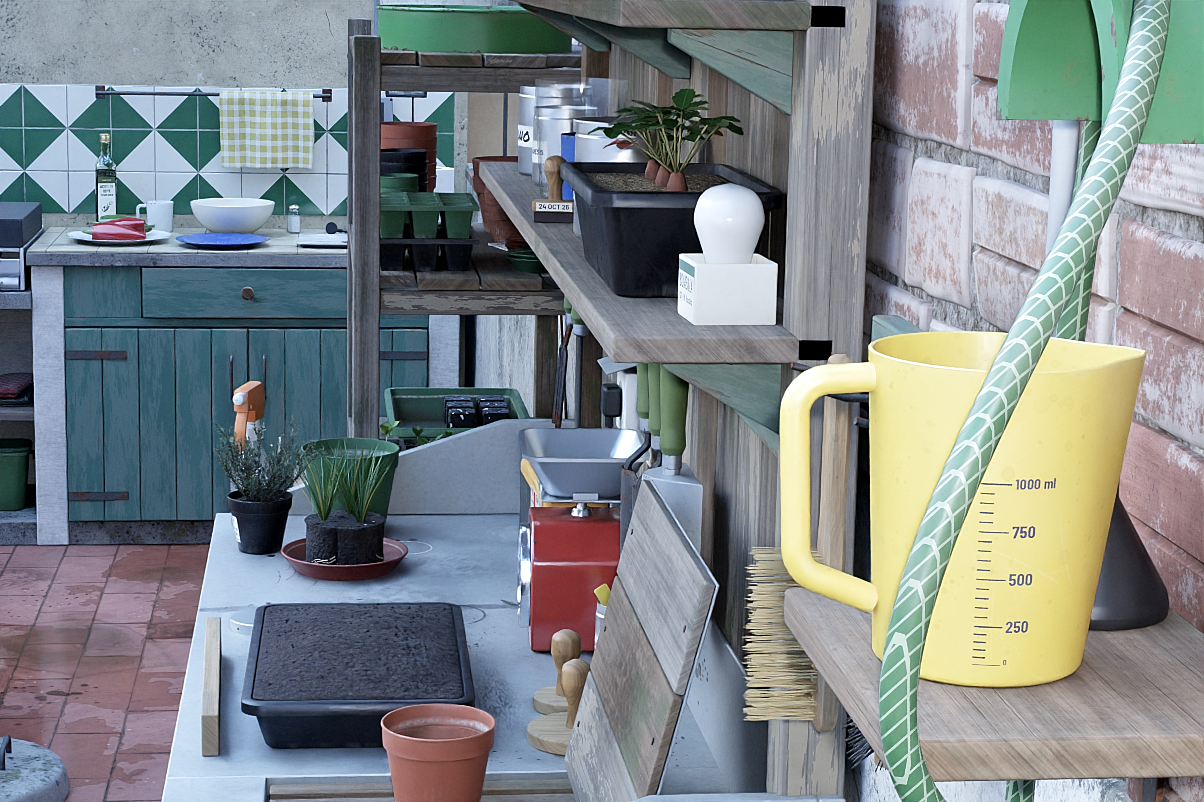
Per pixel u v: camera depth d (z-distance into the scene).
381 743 2.412
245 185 7.135
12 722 5.174
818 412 1.847
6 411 6.679
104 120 7.051
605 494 2.735
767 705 1.746
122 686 5.444
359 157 3.409
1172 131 1.018
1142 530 1.278
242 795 2.273
